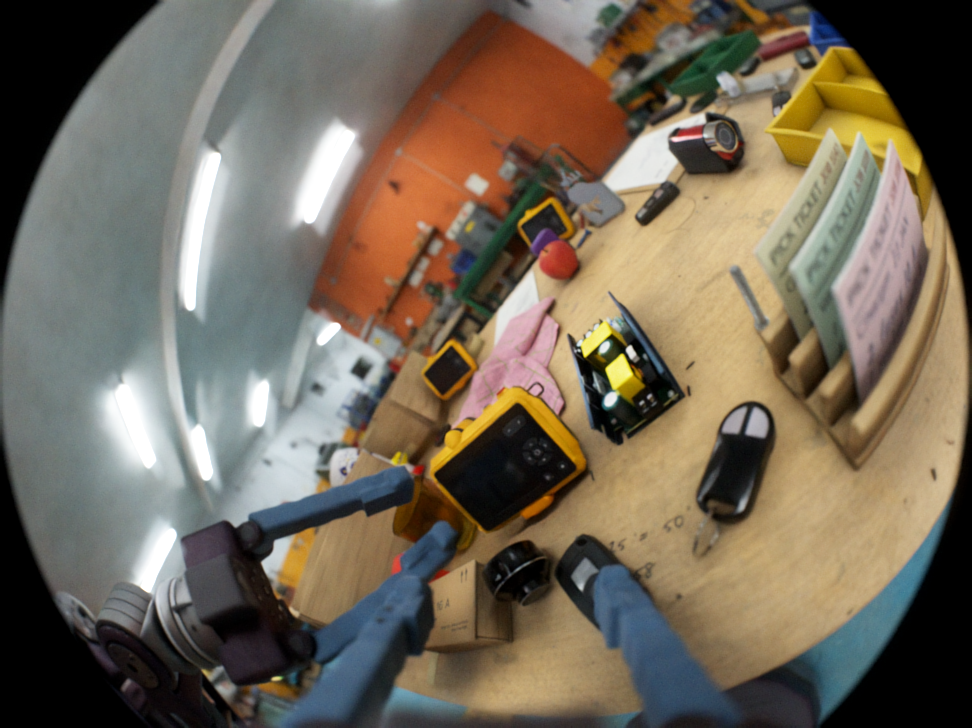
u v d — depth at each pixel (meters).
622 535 0.162
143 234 0.863
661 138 0.390
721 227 0.200
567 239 0.592
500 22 2.271
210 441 3.101
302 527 0.158
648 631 0.068
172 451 2.097
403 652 0.084
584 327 0.350
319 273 4.524
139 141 0.427
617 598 0.098
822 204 0.057
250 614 0.084
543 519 0.236
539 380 0.358
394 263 4.439
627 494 0.178
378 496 0.180
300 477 5.384
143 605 0.051
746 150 0.184
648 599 0.091
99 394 0.824
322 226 3.593
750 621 0.062
